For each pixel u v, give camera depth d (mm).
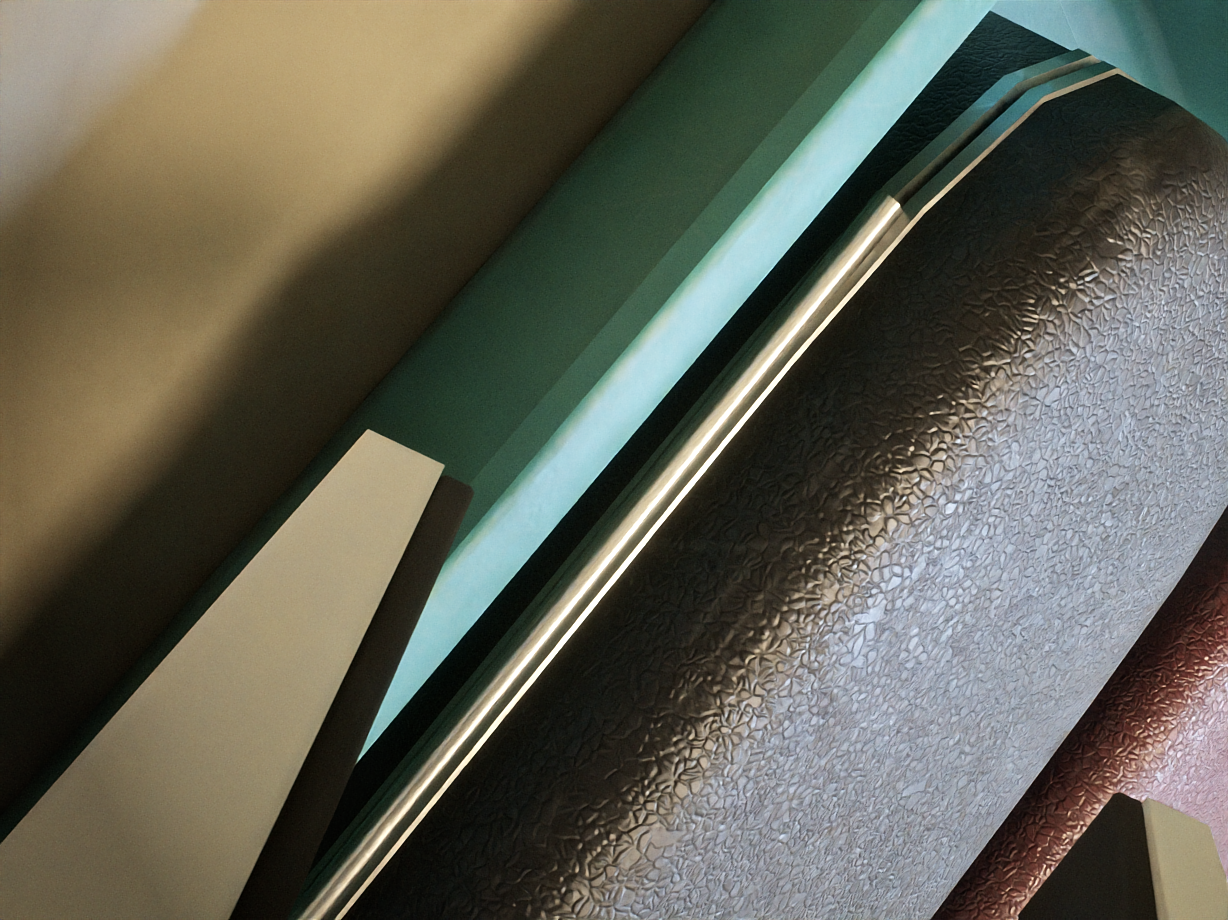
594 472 140
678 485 149
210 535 154
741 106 152
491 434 144
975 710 171
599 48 160
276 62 137
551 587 148
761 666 144
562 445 136
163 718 72
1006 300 149
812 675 147
